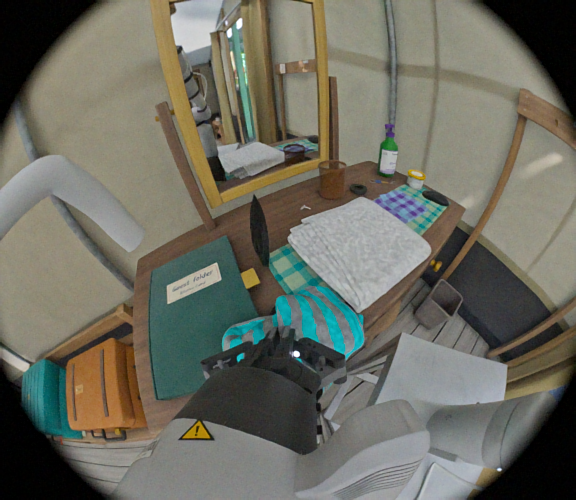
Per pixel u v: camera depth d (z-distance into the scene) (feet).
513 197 1.087
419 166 2.372
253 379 0.236
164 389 0.591
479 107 0.968
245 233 1.475
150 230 1.552
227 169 1.390
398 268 0.905
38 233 0.626
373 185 1.821
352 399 2.123
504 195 1.215
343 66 1.441
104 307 1.574
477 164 1.439
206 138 1.120
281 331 0.654
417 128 2.011
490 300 1.813
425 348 0.779
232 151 1.308
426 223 1.291
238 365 0.363
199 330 0.841
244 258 1.276
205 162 1.220
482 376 0.497
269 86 1.062
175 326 0.860
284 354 0.416
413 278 0.967
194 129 1.004
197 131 1.030
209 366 0.403
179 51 0.561
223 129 1.143
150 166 1.210
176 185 1.474
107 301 1.574
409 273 0.997
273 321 0.821
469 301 2.278
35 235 0.599
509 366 1.036
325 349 0.435
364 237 1.122
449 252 2.482
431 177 2.269
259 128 1.288
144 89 0.768
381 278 0.882
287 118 1.340
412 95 1.712
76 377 0.767
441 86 1.244
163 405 0.567
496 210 1.413
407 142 2.316
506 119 0.714
